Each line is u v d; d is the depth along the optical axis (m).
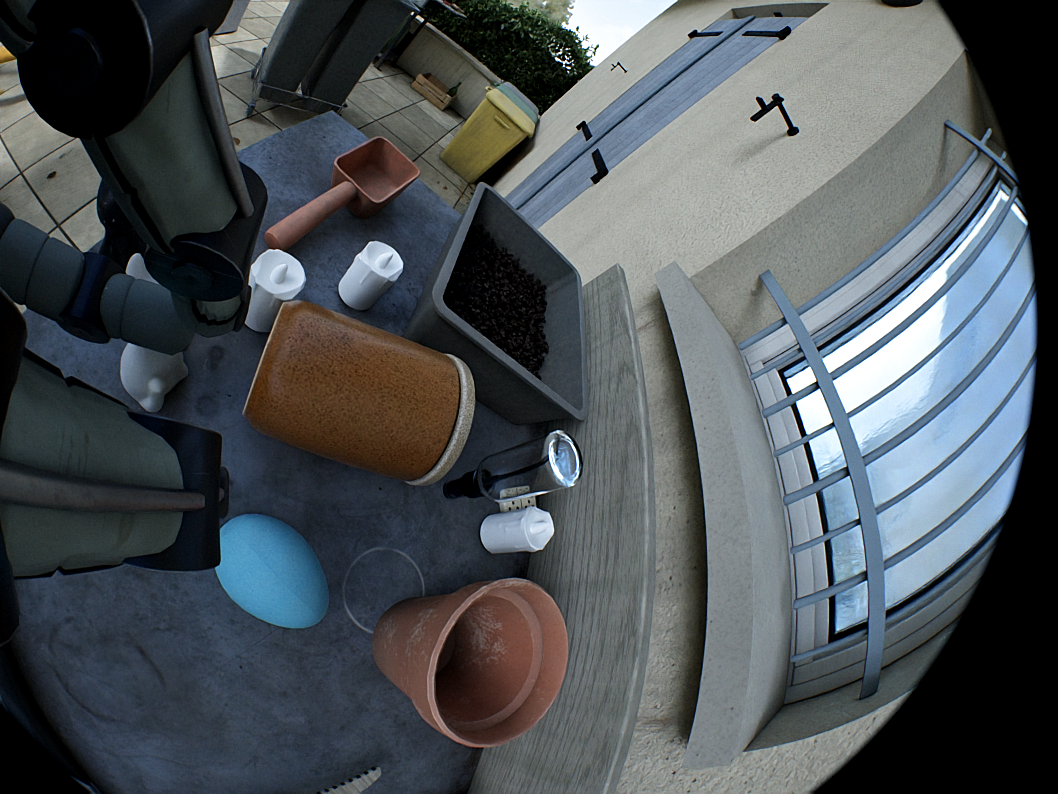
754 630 0.132
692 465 0.315
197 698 0.097
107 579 0.107
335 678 0.160
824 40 0.334
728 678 0.115
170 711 0.078
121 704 0.057
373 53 1.450
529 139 2.884
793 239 0.377
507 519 0.280
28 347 0.124
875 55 0.181
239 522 0.154
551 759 0.127
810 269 0.391
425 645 0.137
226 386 0.224
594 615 0.217
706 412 0.298
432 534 0.269
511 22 3.028
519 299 0.452
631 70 1.637
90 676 0.055
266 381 0.174
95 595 0.095
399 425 0.202
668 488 0.322
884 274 0.284
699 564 0.236
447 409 0.217
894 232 0.266
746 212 0.435
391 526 0.252
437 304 0.278
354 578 0.213
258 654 0.142
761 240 0.402
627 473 0.294
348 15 1.289
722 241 0.456
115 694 0.059
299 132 0.399
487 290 0.430
